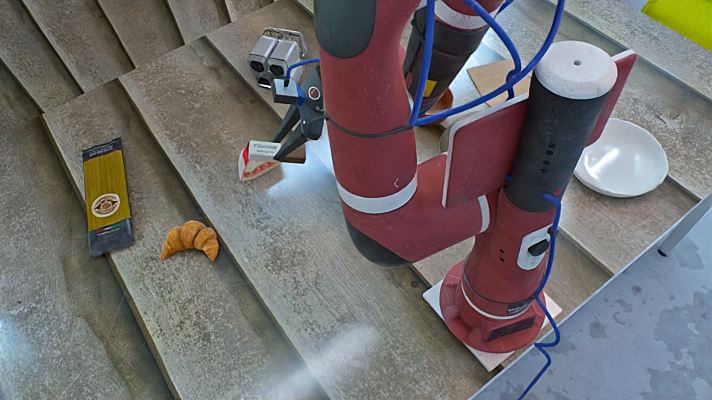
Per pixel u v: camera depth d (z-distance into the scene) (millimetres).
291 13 1615
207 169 1277
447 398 932
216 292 1085
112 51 1440
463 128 544
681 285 1834
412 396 939
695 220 1686
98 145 1336
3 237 1203
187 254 1142
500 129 571
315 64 1470
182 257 1139
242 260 1124
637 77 1356
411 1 435
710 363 1674
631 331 1754
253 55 1341
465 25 587
